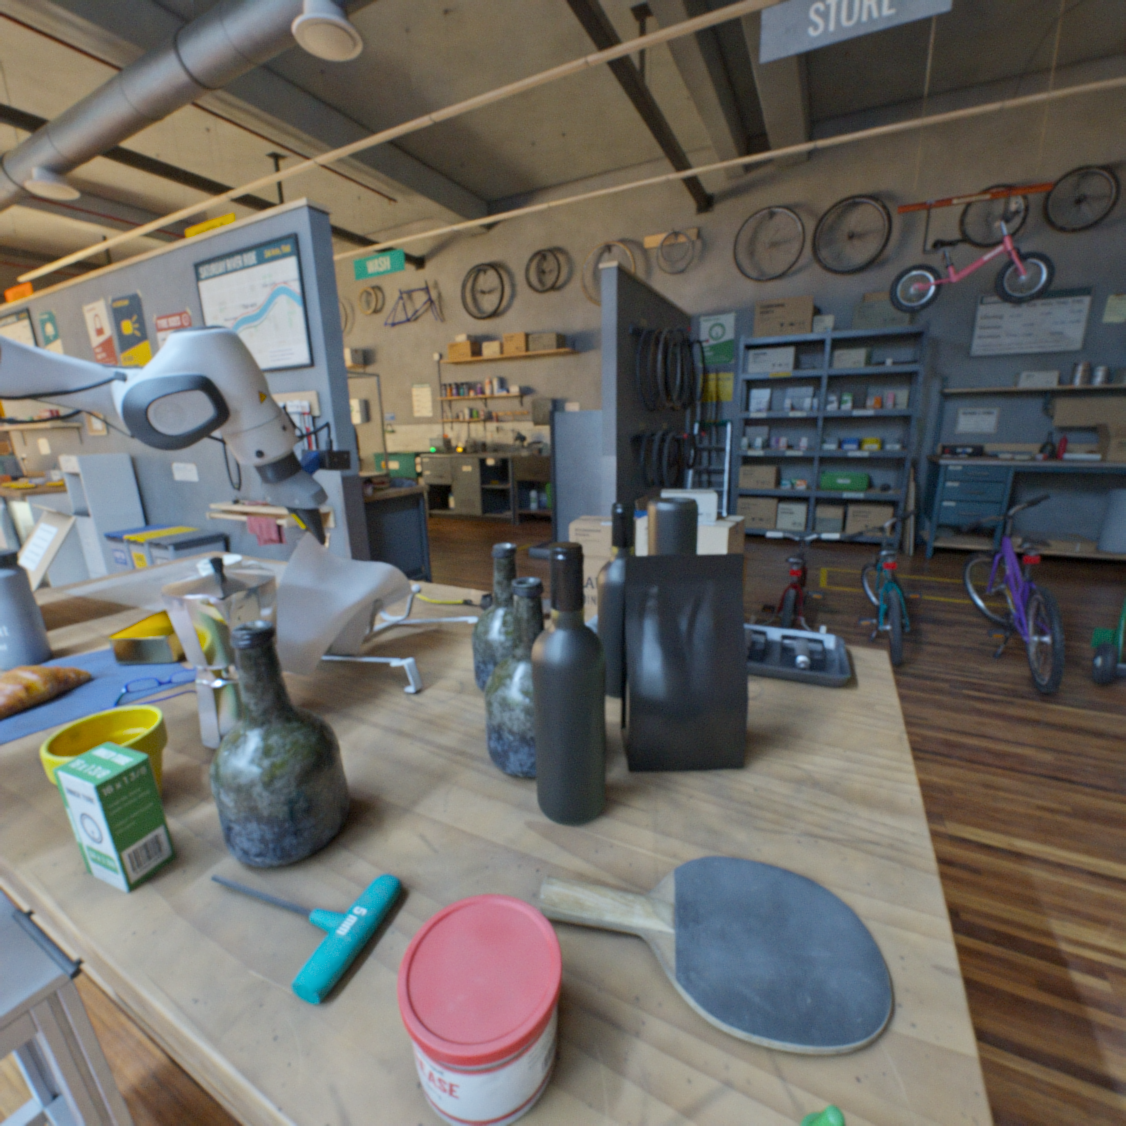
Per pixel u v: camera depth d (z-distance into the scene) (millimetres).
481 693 791
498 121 4709
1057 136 4089
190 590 603
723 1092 308
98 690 820
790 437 5559
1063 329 4358
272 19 2383
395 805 558
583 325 6286
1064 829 1580
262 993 369
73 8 2866
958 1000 352
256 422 696
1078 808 1663
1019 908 1329
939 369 4832
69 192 3731
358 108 4442
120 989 394
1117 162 3972
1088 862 1457
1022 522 4826
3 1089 988
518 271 6491
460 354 6855
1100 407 4225
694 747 587
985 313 4569
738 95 4386
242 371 669
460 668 874
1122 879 1397
